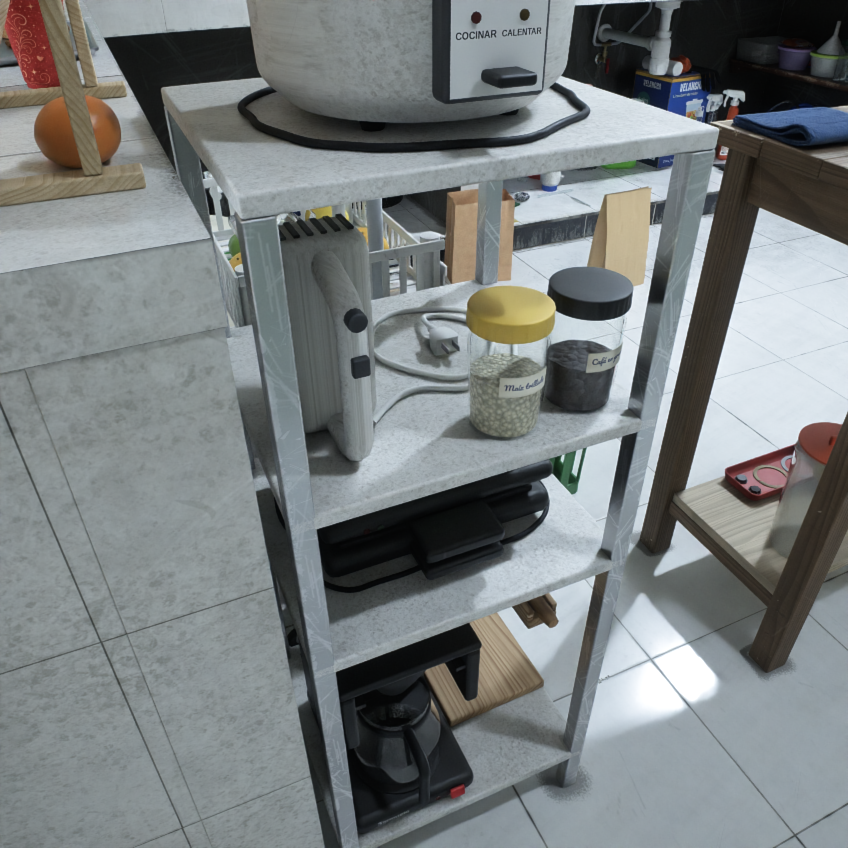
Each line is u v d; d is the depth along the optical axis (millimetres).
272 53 504
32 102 715
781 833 1019
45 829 653
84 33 701
